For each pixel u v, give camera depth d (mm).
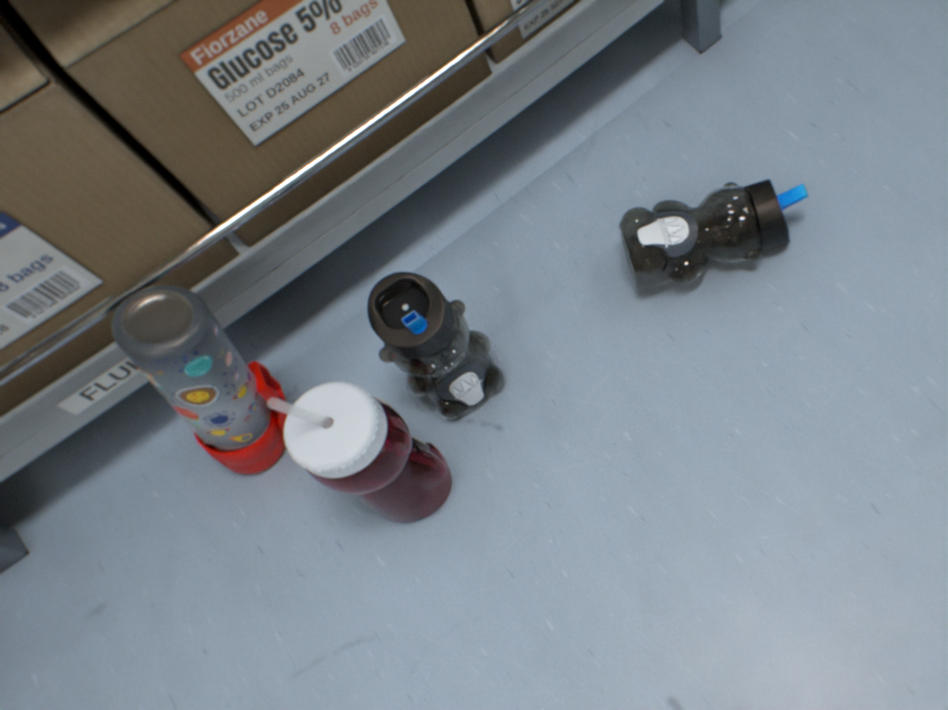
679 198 911
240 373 739
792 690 732
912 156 894
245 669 795
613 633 766
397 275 725
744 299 862
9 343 724
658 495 804
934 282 844
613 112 958
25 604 841
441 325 721
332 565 818
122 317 666
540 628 775
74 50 607
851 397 814
